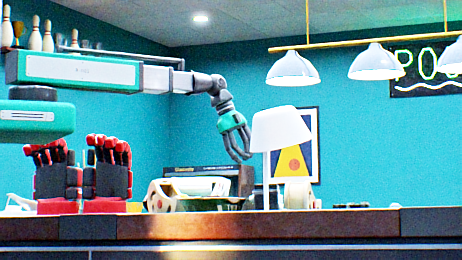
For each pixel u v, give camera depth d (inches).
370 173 396.10
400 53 398.79
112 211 128.49
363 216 99.95
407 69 396.55
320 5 365.73
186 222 107.60
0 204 316.85
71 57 113.16
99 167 130.88
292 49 252.58
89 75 114.01
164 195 129.37
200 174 407.51
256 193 122.43
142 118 412.10
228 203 118.24
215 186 144.59
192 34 415.21
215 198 117.46
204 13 376.96
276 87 418.34
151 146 417.63
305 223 102.24
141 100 412.55
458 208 96.35
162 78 119.78
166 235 108.29
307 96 412.14
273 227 103.55
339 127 404.41
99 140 128.49
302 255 102.61
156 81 119.24
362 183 396.72
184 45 438.15
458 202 380.51
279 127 115.39
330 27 404.11
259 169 415.25
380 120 398.07
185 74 122.06
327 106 407.94
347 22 395.03
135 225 110.00
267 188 115.46
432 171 386.42
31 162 334.78
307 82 257.06
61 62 112.32
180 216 108.00
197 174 408.06
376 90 400.79
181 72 121.82
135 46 411.44
